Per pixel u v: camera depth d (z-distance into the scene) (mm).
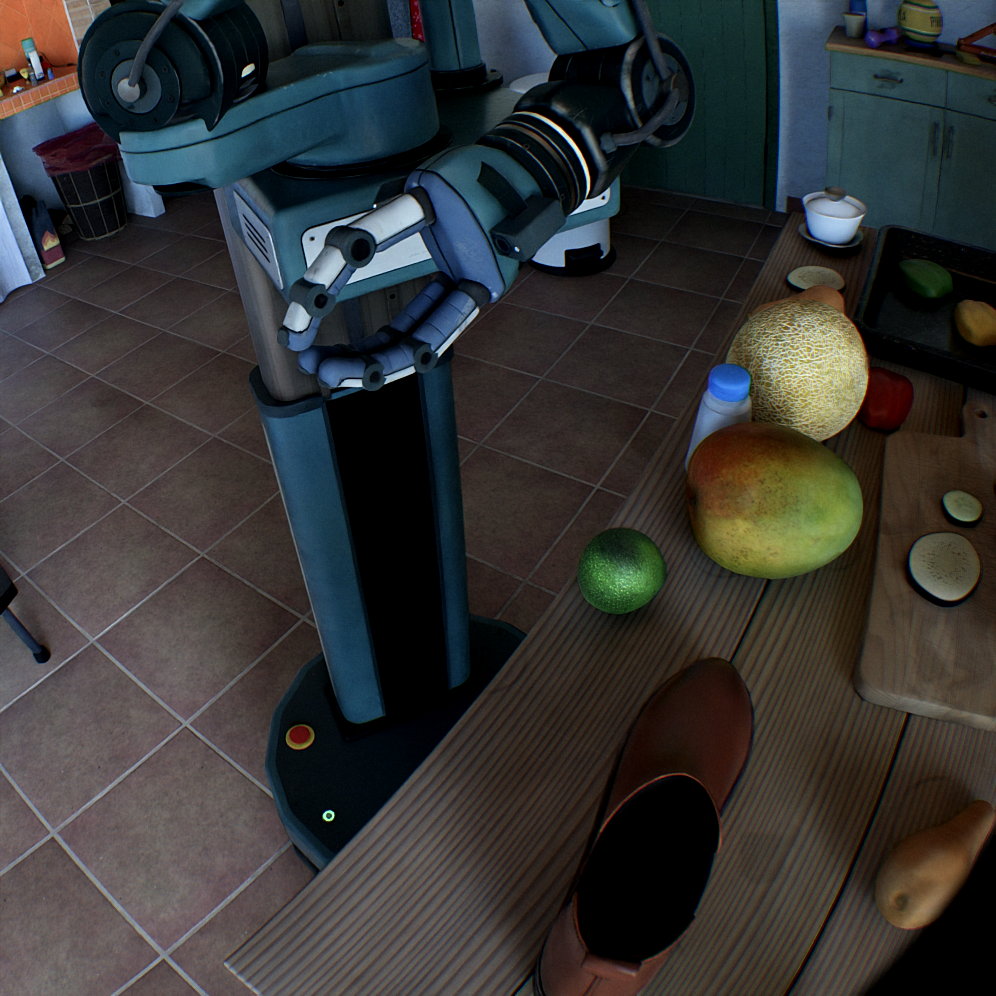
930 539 447
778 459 475
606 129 344
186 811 1313
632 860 351
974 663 350
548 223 326
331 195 505
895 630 408
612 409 2015
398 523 934
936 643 381
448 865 407
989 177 1677
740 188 2852
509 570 1643
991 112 1570
